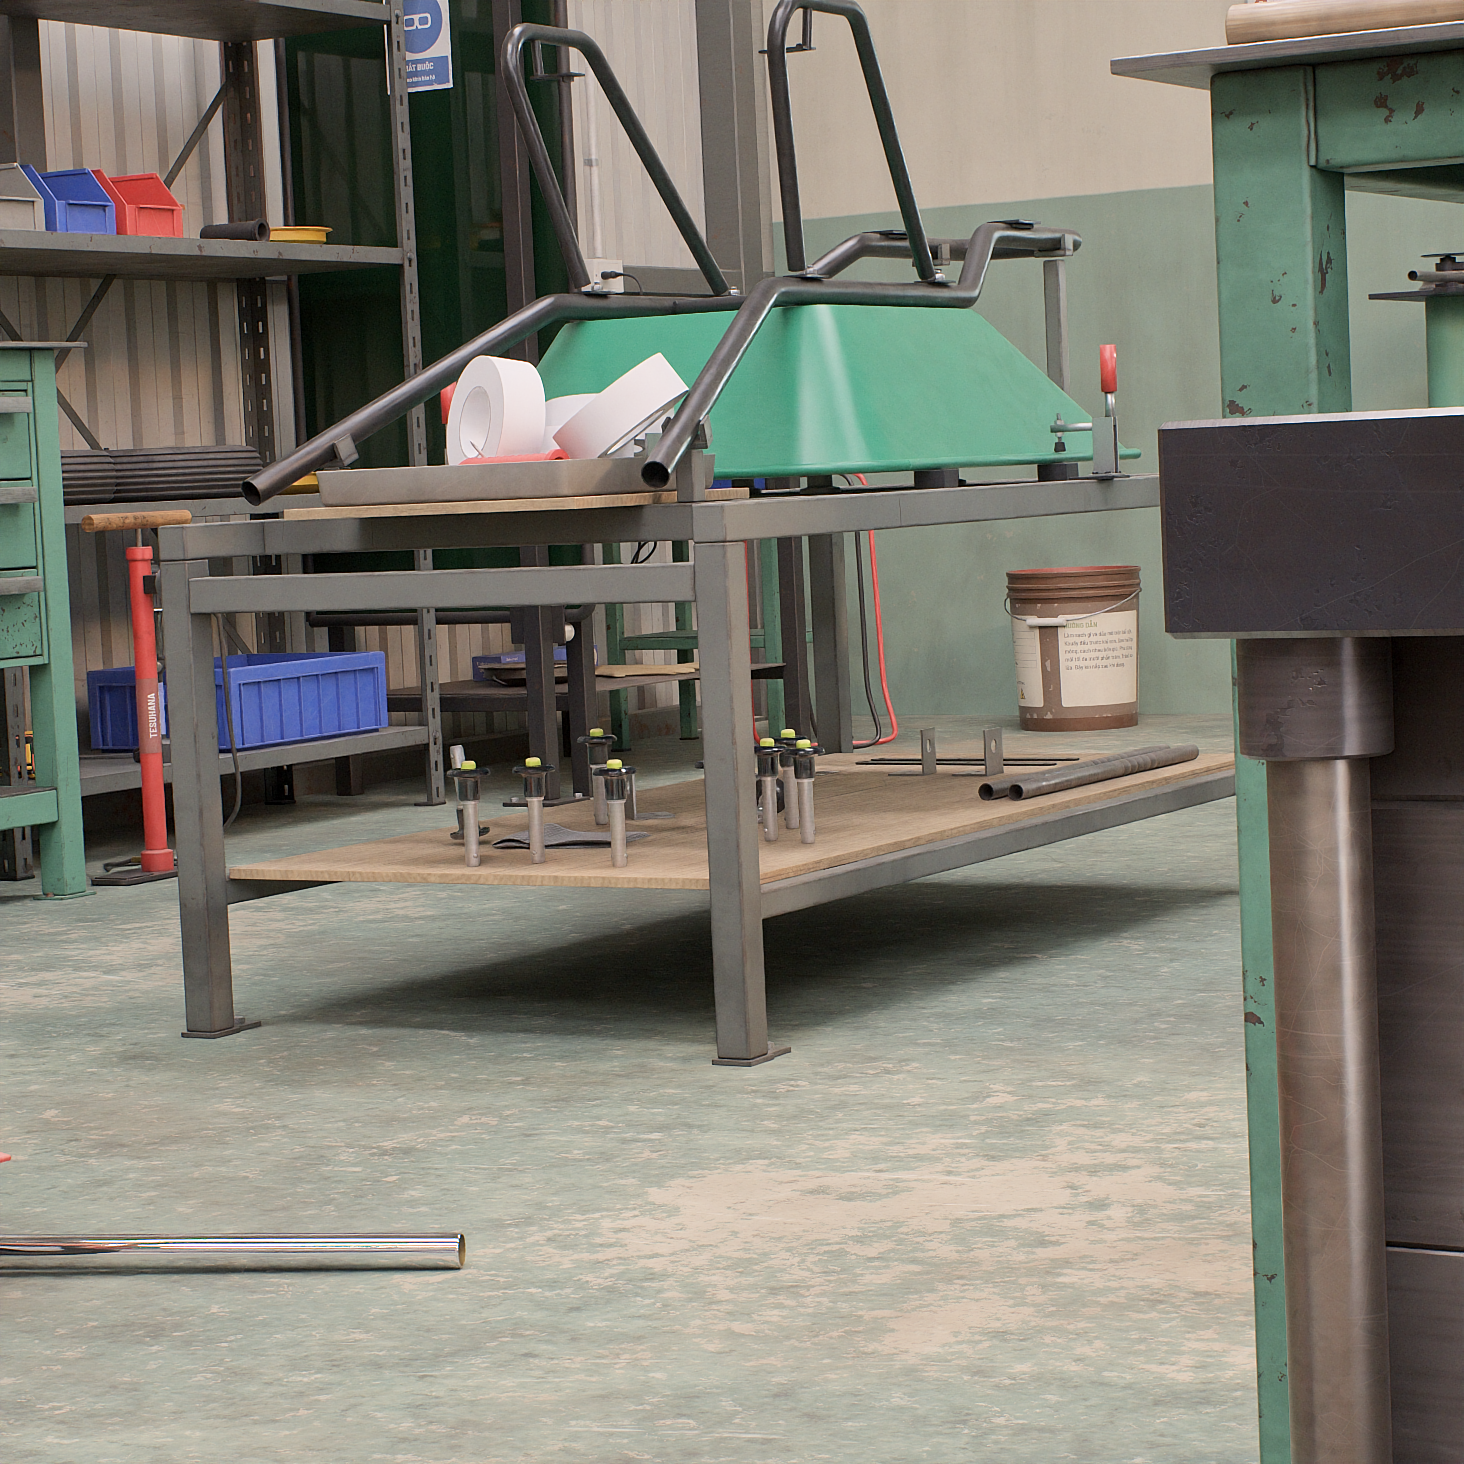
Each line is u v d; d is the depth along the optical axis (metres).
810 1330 2.566
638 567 3.722
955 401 4.356
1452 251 7.879
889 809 4.420
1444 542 0.663
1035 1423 2.293
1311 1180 0.702
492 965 4.562
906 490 4.206
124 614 6.828
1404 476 0.666
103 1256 2.848
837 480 8.704
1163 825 5.871
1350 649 0.689
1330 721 0.689
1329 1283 0.702
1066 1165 3.116
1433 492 0.663
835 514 3.864
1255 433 0.681
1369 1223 0.703
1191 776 4.768
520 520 3.959
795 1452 2.251
